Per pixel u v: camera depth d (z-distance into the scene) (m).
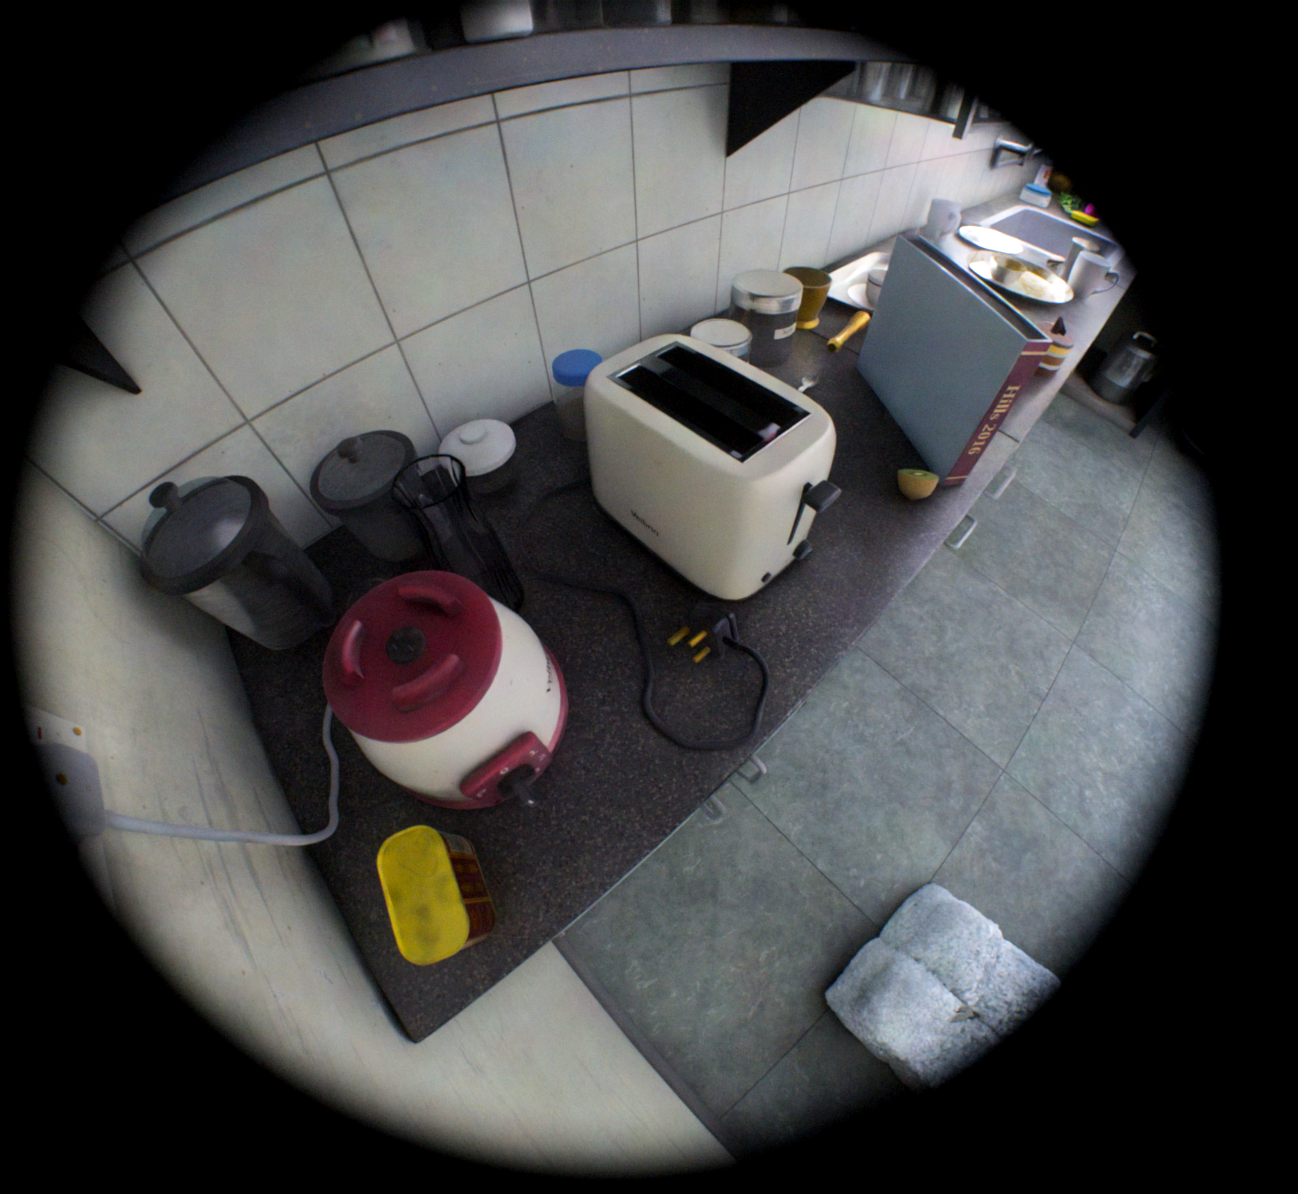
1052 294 0.964
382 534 0.535
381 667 0.339
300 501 0.594
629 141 0.555
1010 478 0.776
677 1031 0.887
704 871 1.075
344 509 0.480
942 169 1.082
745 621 0.532
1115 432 1.835
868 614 0.525
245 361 0.446
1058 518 1.576
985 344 0.490
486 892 0.388
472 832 0.427
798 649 0.508
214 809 0.347
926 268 0.555
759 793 1.166
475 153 0.457
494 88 0.244
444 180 0.458
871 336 0.722
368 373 0.551
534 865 0.408
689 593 0.556
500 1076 0.401
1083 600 1.380
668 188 0.643
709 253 0.785
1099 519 1.561
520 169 0.500
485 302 0.592
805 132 0.719
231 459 0.498
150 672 0.381
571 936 1.012
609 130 0.528
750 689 0.488
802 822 1.117
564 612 0.553
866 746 1.206
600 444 0.520
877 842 1.072
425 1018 0.339
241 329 0.424
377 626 0.359
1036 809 1.059
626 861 0.406
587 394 0.493
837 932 0.971
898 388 0.681
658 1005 0.920
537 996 0.646
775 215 0.821
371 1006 0.337
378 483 0.598
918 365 0.622
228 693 0.499
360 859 0.415
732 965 0.955
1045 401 0.726
